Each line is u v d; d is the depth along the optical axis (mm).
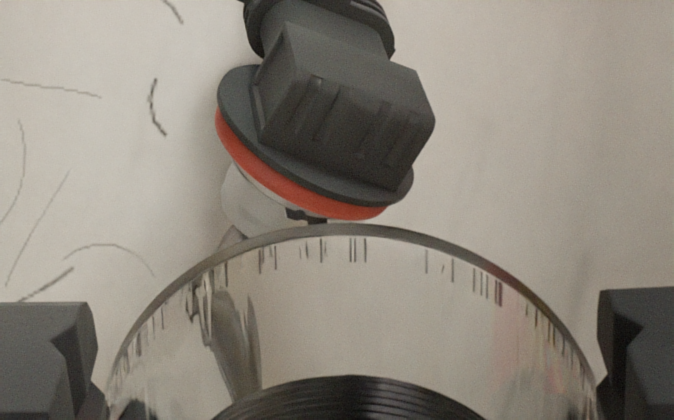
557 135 238
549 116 237
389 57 219
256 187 201
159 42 222
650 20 239
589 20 237
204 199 226
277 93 196
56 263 222
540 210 238
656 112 241
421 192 234
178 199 225
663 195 243
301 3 212
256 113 199
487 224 237
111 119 222
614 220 241
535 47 235
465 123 234
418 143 195
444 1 231
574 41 237
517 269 239
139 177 224
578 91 238
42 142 220
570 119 238
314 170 194
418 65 231
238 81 207
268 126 193
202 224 227
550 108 237
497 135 235
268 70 203
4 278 221
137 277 225
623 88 239
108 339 225
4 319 106
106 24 220
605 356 103
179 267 227
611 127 240
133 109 222
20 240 221
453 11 232
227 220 227
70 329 104
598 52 238
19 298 222
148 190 224
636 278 243
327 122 193
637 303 99
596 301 242
